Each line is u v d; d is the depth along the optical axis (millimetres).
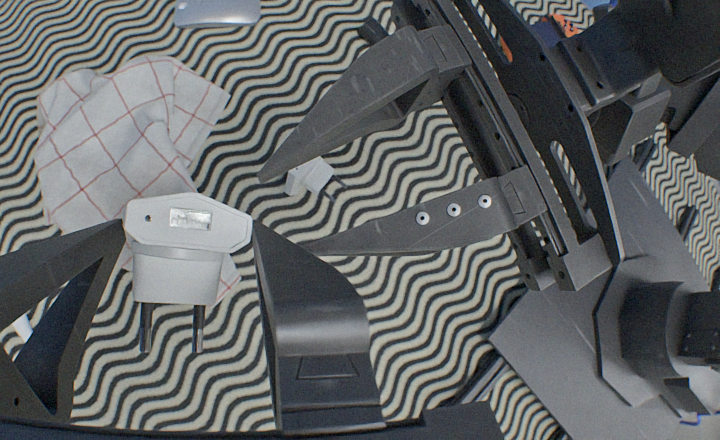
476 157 169
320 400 70
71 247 100
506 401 429
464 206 129
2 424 54
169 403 347
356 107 136
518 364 414
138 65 374
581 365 434
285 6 467
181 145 398
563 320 439
